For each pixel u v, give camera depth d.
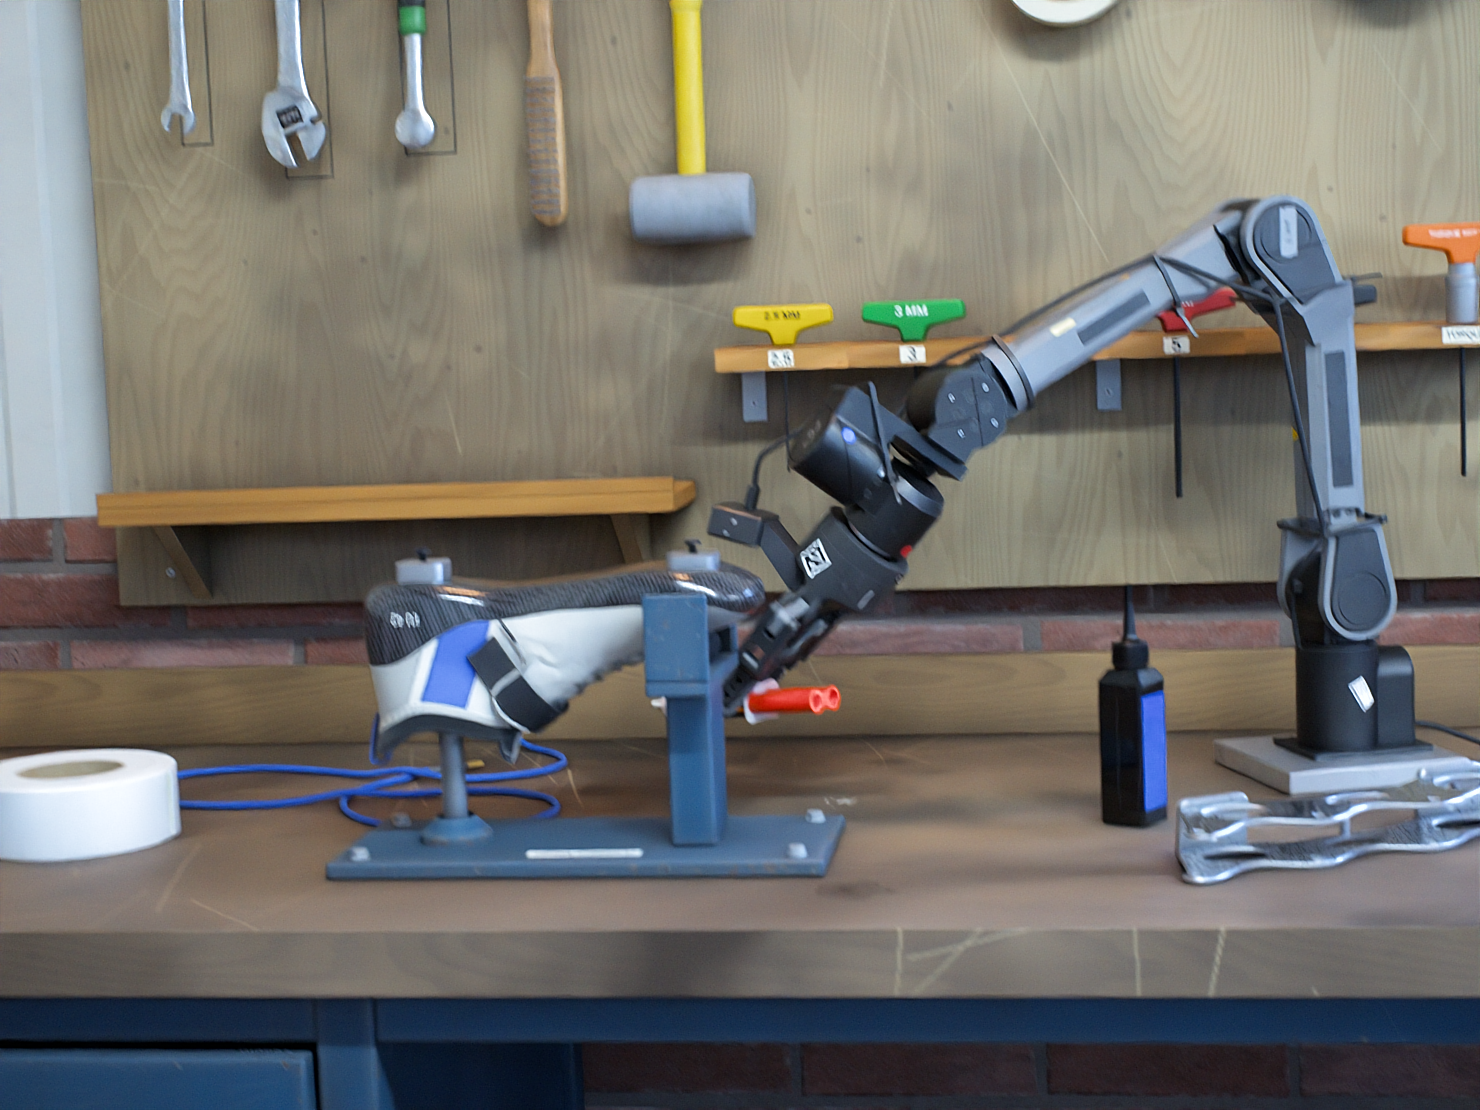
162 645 2.432
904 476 1.959
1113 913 1.678
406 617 1.868
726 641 1.931
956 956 1.660
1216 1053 2.339
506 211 2.305
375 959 1.715
